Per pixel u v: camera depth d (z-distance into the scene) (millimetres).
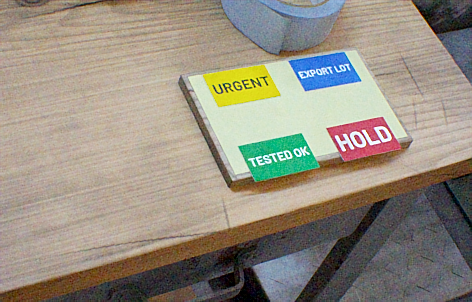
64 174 682
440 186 1957
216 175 721
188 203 698
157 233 675
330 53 821
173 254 686
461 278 1686
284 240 877
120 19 790
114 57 763
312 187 741
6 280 617
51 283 633
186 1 826
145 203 687
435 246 1713
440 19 2200
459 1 2168
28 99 713
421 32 894
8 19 755
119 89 744
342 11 878
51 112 712
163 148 722
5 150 679
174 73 771
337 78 804
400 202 914
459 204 1928
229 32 818
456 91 858
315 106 777
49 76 732
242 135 736
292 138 748
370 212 1005
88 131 711
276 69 790
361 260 1014
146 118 735
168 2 819
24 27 755
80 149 699
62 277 633
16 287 617
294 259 1608
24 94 714
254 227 713
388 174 772
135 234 669
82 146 701
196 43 799
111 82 746
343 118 778
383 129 783
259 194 722
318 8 803
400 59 861
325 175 752
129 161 705
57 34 760
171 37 795
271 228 731
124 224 671
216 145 723
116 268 661
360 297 1599
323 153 749
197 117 742
